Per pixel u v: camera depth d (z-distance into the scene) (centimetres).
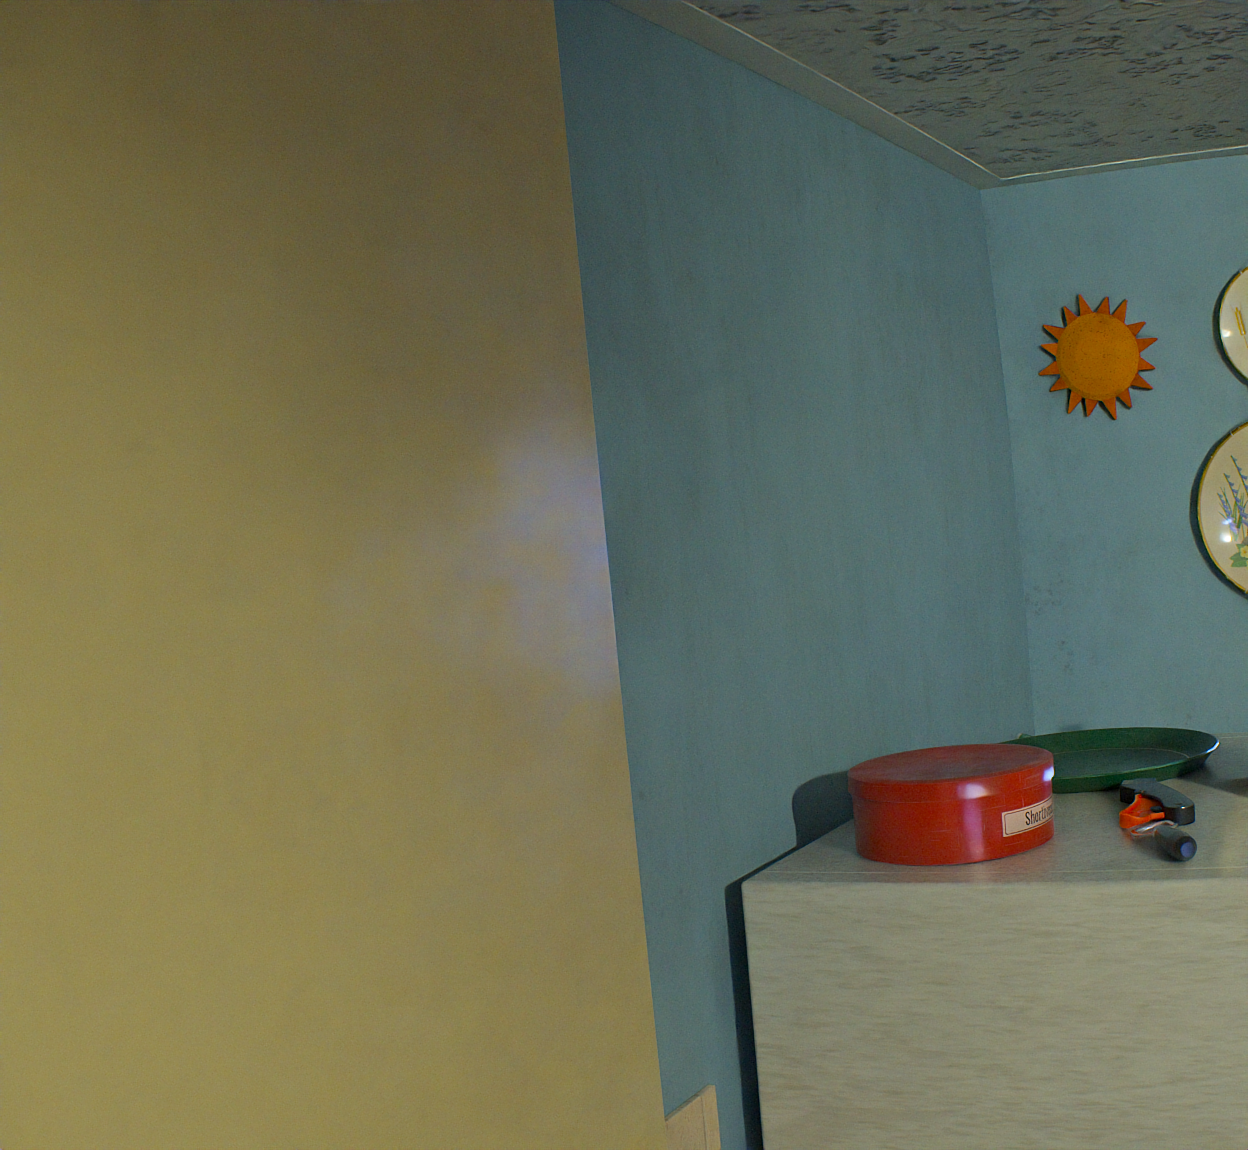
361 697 48.6
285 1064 44.0
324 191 48.2
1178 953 113.4
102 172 39.8
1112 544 220.1
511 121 58.1
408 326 51.8
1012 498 225.3
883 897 125.8
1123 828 133.9
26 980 35.9
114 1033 38.3
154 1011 39.7
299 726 45.9
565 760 58.7
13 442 36.9
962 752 142.3
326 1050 45.7
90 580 39.1
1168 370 213.3
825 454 162.8
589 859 59.7
